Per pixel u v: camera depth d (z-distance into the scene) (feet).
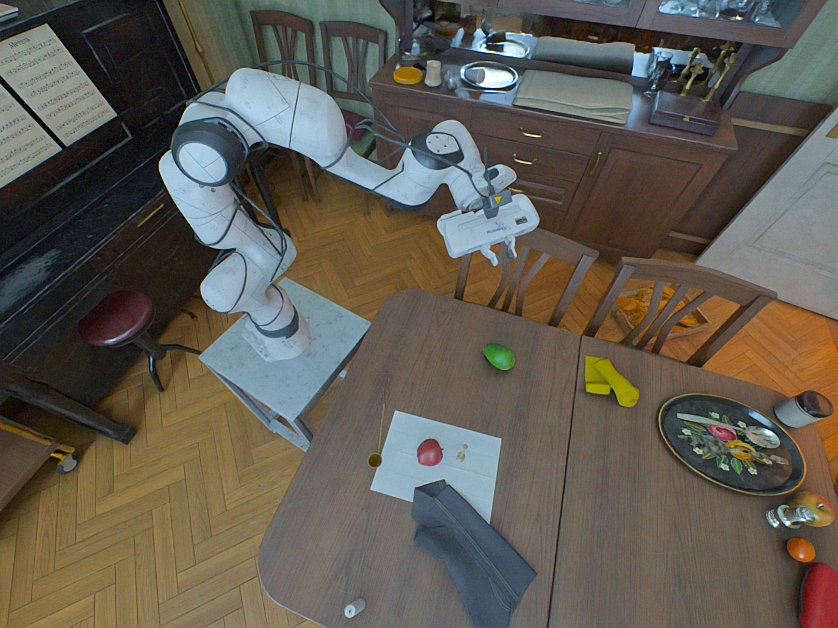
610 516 2.927
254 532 4.949
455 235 2.455
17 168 3.931
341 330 3.988
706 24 4.700
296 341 3.702
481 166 2.498
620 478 3.089
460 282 4.486
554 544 2.813
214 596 4.558
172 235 6.164
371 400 3.442
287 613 4.476
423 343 3.799
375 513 2.913
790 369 6.472
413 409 3.399
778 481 3.086
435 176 2.408
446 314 4.011
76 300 4.272
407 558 2.748
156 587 4.599
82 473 5.332
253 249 2.795
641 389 3.548
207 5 6.913
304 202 8.808
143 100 5.121
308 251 7.900
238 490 5.238
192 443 5.596
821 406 3.143
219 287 2.722
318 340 3.913
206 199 2.342
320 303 4.189
